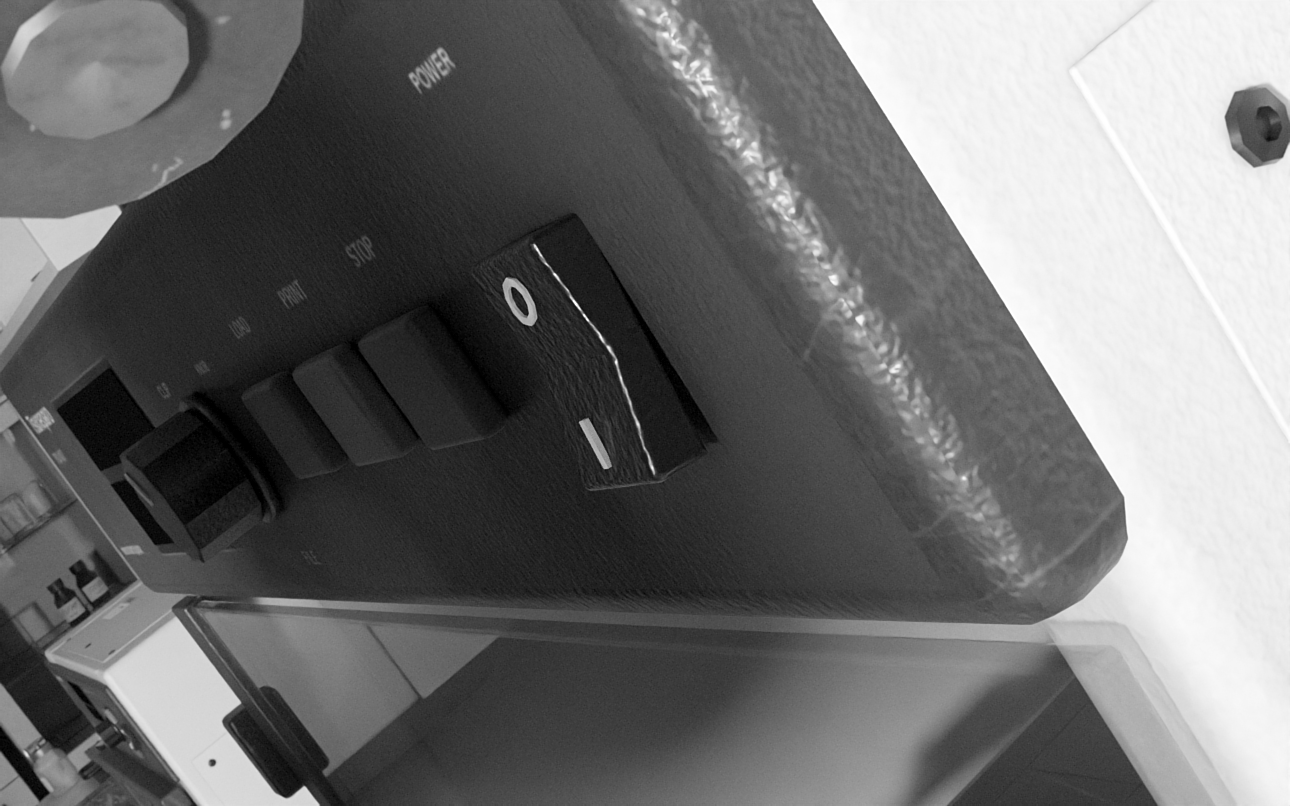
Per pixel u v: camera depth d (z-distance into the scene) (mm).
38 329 391
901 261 130
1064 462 135
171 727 1417
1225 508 140
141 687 1410
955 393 132
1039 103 136
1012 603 136
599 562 197
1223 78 144
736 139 128
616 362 150
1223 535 140
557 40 134
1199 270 141
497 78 145
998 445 133
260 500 297
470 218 167
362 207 187
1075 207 137
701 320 144
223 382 280
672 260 142
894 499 139
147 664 1414
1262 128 145
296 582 331
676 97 128
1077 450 136
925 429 132
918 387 131
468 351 188
